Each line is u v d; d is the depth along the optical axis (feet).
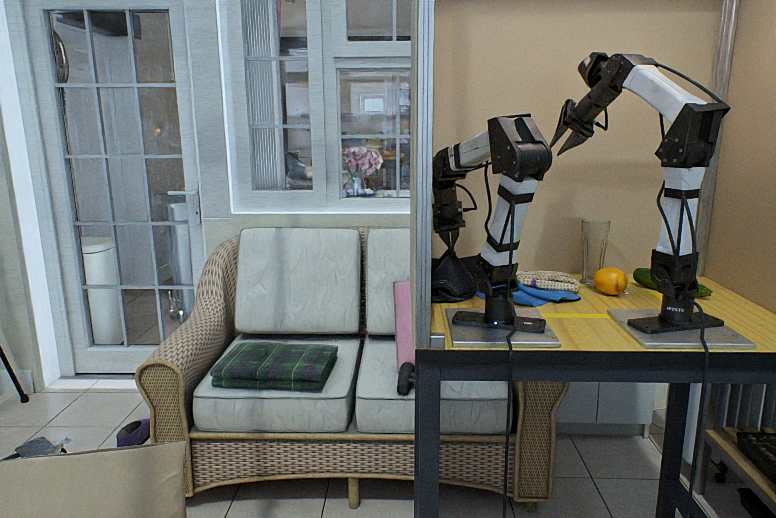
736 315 4.507
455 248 5.714
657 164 5.472
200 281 8.179
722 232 5.281
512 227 3.737
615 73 4.285
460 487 7.090
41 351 9.709
